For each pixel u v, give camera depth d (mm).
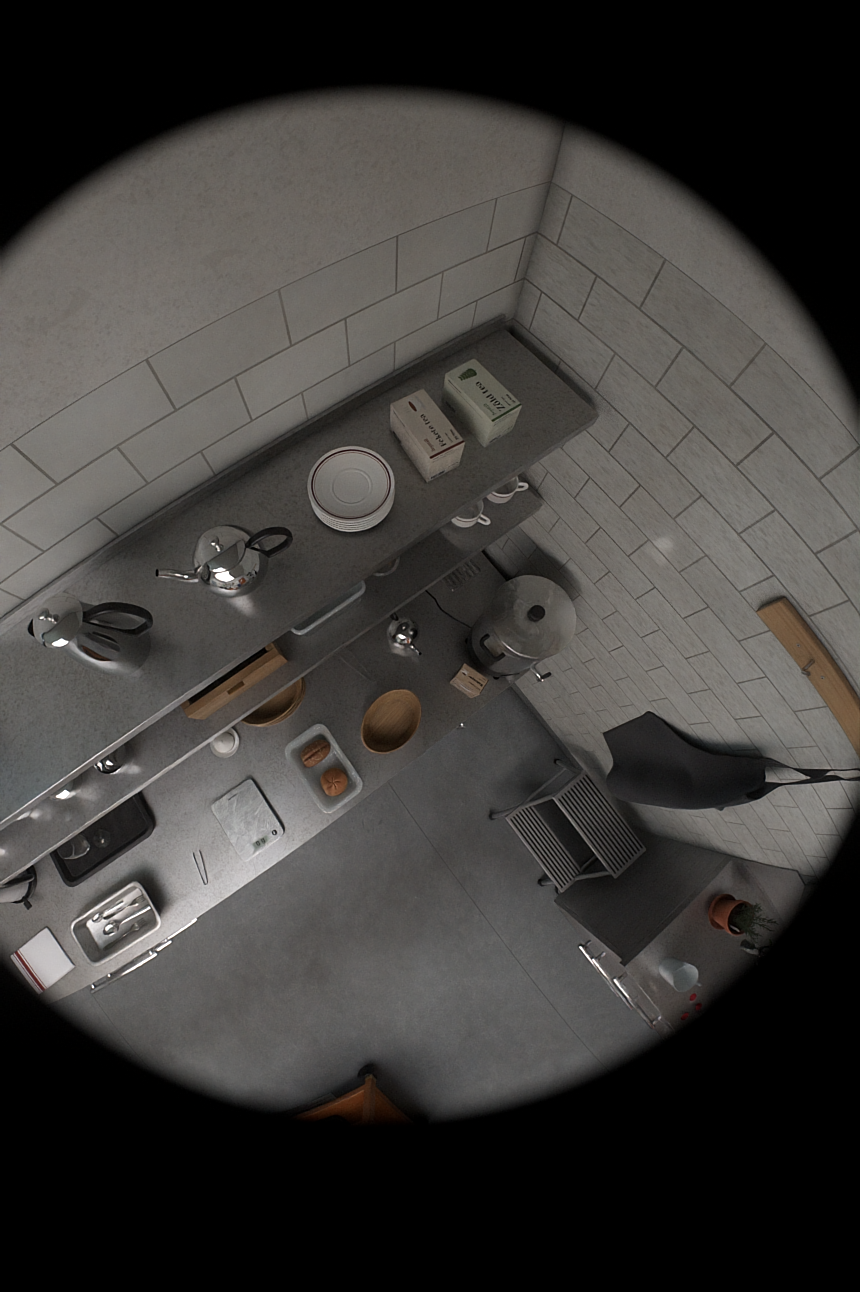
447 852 2240
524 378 892
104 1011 1974
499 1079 1880
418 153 506
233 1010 2007
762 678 916
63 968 1304
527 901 2160
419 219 601
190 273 483
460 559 1163
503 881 2192
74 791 957
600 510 1087
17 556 648
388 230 590
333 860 2234
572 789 1888
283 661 1062
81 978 1302
